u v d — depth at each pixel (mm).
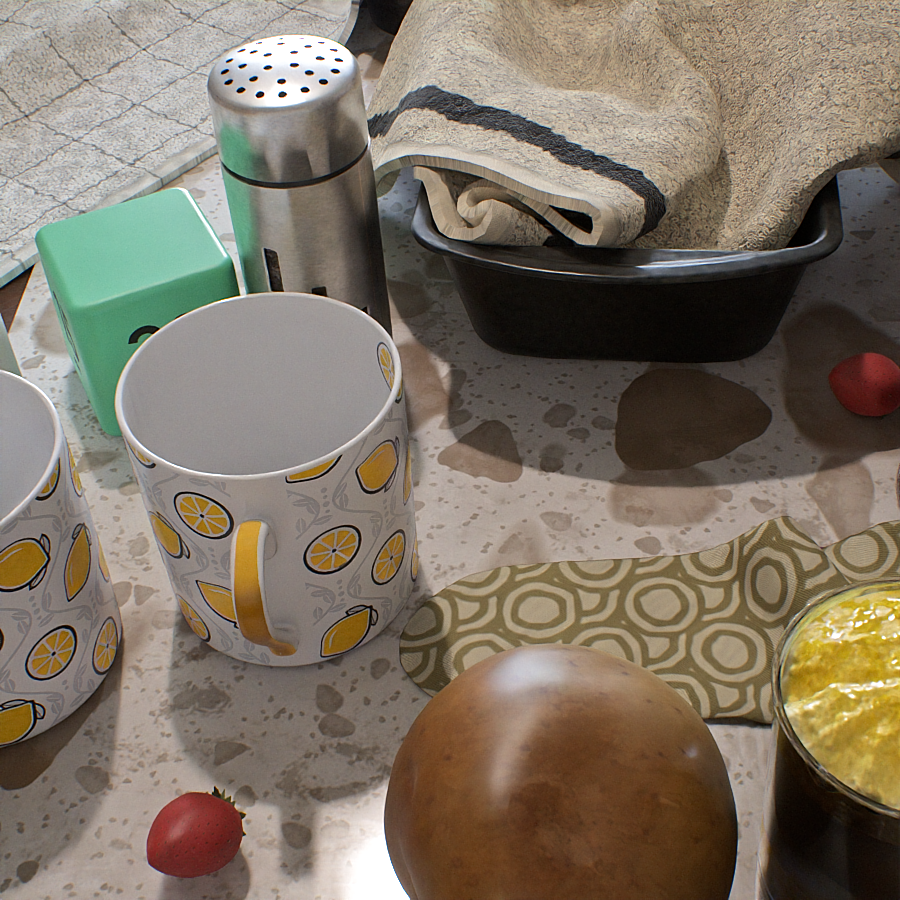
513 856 311
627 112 518
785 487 478
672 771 326
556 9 626
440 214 488
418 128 519
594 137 501
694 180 497
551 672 342
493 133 504
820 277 558
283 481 377
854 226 581
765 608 429
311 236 467
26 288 585
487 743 328
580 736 328
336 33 712
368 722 420
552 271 462
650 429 502
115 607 439
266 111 436
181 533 400
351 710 424
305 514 388
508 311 507
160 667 440
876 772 296
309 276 478
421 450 502
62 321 518
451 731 336
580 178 480
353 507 396
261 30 725
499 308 506
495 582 453
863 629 320
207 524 390
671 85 530
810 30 510
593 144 498
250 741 418
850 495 474
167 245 499
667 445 496
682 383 519
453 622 442
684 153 499
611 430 503
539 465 493
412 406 519
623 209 467
